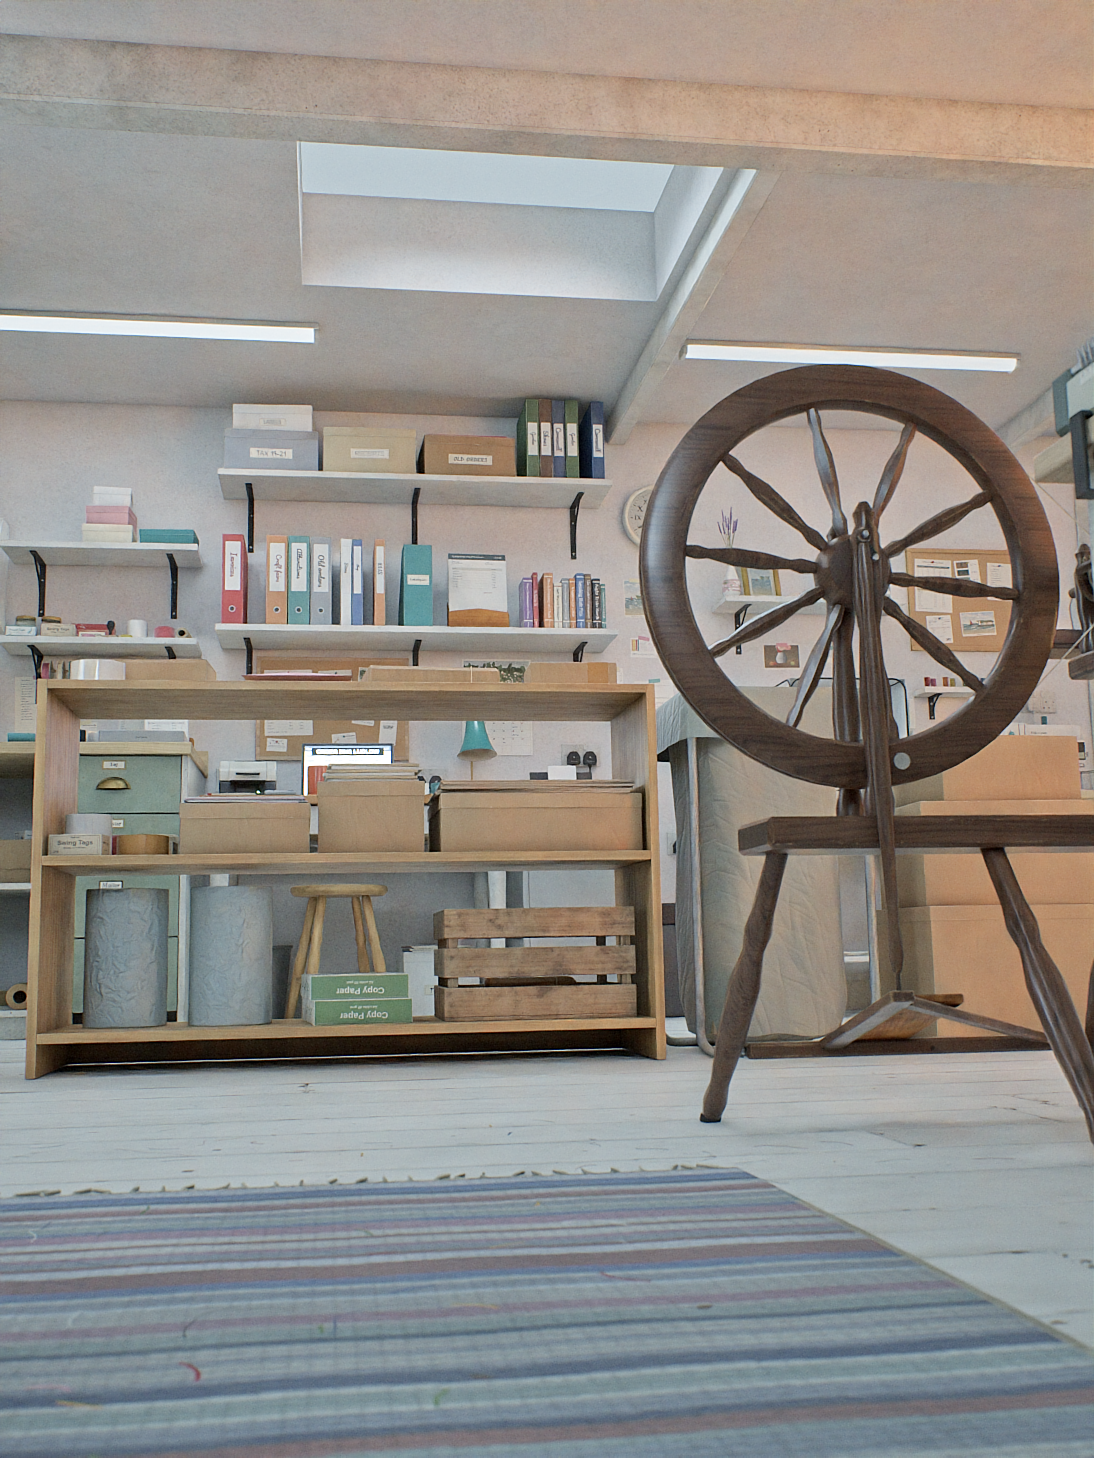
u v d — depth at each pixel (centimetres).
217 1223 128.9
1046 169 354.8
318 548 505.8
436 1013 335.6
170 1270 110.0
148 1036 296.5
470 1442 70.3
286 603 501.0
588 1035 347.7
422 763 530.4
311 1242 119.7
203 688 308.6
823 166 351.5
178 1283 105.5
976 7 316.4
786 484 567.3
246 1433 72.2
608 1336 88.8
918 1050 199.4
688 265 432.8
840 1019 328.7
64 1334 91.9
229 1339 89.9
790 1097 230.7
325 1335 90.4
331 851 313.6
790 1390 77.4
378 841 315.0
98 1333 92.0
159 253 420.0
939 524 192.0
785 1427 71.6
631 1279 103.2
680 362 505.4
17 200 389.2
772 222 408.7
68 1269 111.1
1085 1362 81.5
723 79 340.9
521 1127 198.4
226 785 486.0
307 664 528.2
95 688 305.4
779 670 555.5
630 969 318.1
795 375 191.7
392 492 529.7
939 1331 88.6
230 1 309.7
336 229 445.3
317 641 516.6
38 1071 295.9
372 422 546.8
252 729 523.4
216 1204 138.8
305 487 522.2
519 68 335.1
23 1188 153.8
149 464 532.2
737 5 314.2
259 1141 188.8
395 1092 251.8
